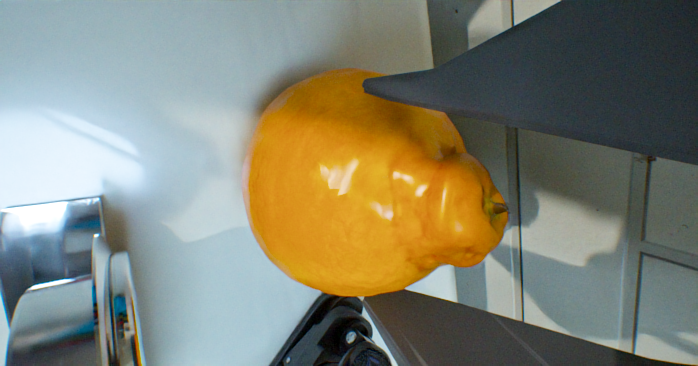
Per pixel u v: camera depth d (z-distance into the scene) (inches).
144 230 4.72
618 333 9.18
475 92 2.20
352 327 5.78
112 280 2.88
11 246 3.95
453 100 2.39
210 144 4.95
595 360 3.74
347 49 5.76
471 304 13.64
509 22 8.96
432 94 2.58
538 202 9.89
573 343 3.92
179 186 4.84
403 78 2.88
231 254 5.38
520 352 3.81
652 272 8.06
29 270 4.11
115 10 4.15
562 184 9.15
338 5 5.55
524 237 10.65
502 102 2.03
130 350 2.52
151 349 5.03
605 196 8.38
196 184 4.95
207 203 5.07
